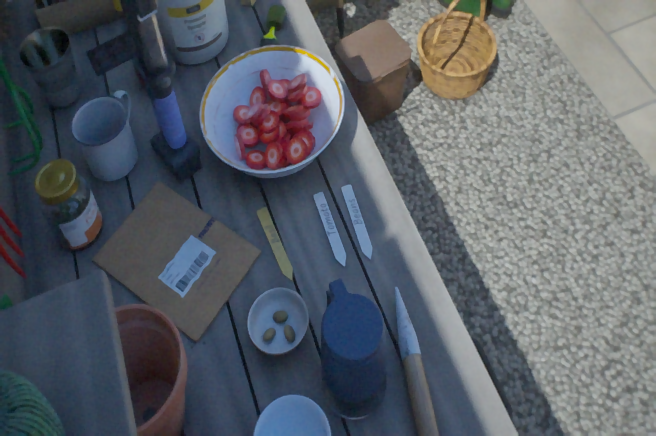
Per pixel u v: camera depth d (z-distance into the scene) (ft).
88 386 1.625
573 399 5.619
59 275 3.153
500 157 7.011
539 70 7.632
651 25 7.905
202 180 3.399
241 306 3.007
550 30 7.965
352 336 2.410
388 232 3.165
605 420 5.511
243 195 3.333
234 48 3.899
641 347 5.822
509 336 5.952
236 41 3.930
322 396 2.763
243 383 2.814
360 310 2.463
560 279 6.218
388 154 7.125
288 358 2.861
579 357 5.809
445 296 2.970
